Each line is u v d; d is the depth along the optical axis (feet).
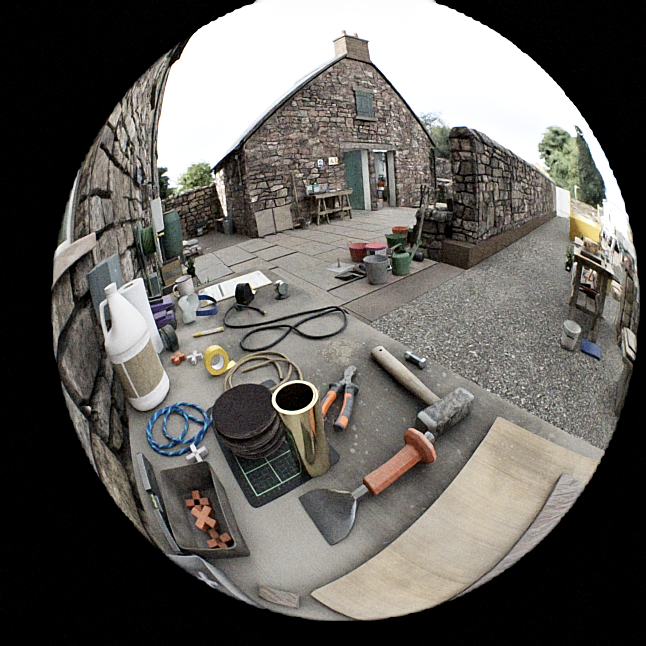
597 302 5.065
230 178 23.017
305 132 20.694
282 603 0.406
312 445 1.103
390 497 1.070
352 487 1.149
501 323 7.054
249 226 21.291
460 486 0.990
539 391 4.444
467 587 0.349
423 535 0.794
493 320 7.266
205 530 0.761
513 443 1.114
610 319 5.738
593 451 0.686
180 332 2.680
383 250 11.616
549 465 0.857
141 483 0.914
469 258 10.966
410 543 0.768
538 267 10.974
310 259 13.968
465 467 1.084
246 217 21.589
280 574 0.652
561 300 7.764
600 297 4.990
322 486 1.163
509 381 4.948
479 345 6.324
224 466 1.241
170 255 15.170
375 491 1.040
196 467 1.008
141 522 0.704
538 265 11.238
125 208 4.198
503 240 13.646
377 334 2.395
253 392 1.496
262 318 2.835
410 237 15.219
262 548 0.791
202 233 28.546
